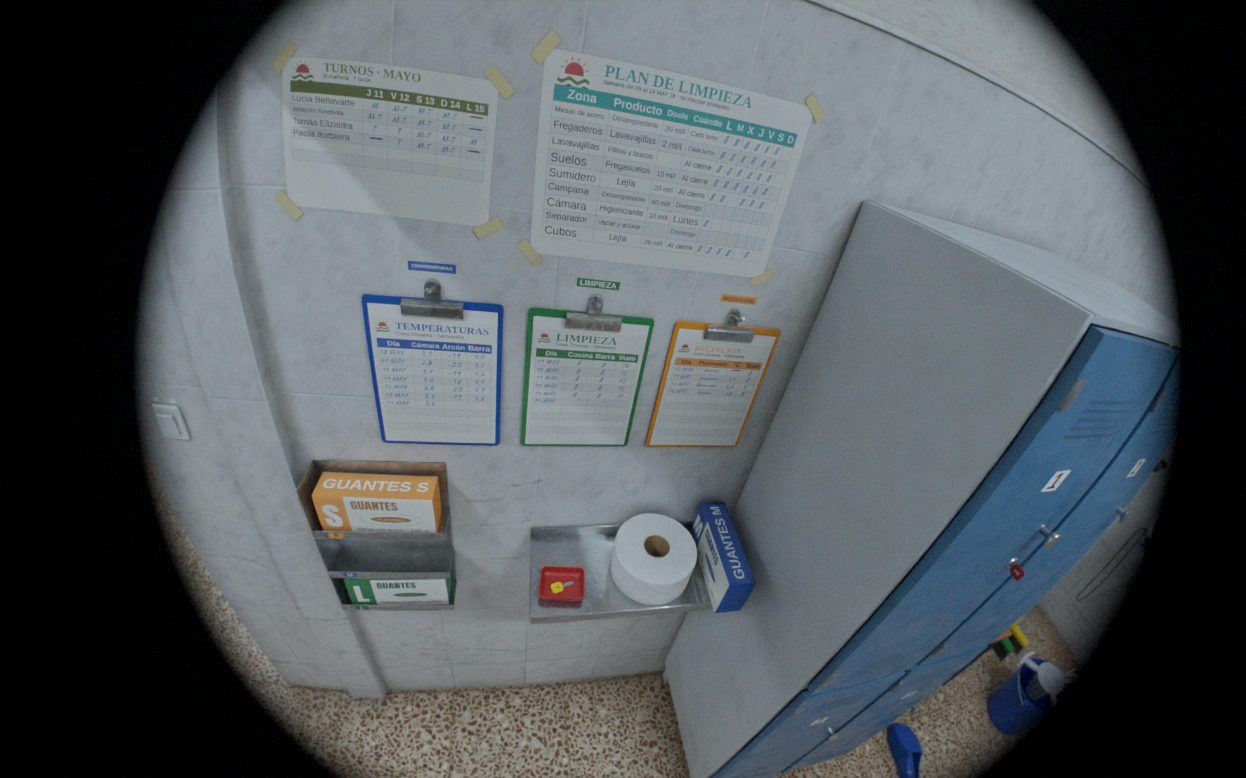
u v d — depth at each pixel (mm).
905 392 685
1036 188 858
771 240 806
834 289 866
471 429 887
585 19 567
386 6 505
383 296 710
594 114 637
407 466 911
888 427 715
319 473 874
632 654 1598
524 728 1455
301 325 708
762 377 974
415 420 848
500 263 729
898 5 623
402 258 690
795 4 603
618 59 604
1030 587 835
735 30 610
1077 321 443
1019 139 789
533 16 553
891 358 717
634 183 703
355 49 523
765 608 1026
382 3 502
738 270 825
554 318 795
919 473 648
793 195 768
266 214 604
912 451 664
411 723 1373
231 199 574
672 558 1029
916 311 672
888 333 727
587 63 598
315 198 610
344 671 1275
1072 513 671
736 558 1028
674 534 1088
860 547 752
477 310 759
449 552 1060
